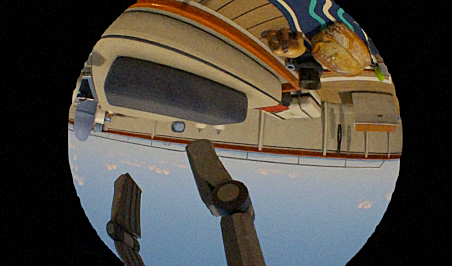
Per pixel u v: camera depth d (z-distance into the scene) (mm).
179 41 295
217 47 374
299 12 229
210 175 56
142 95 309
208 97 417
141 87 299
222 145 2727
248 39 377
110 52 218
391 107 986
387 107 1068
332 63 281
